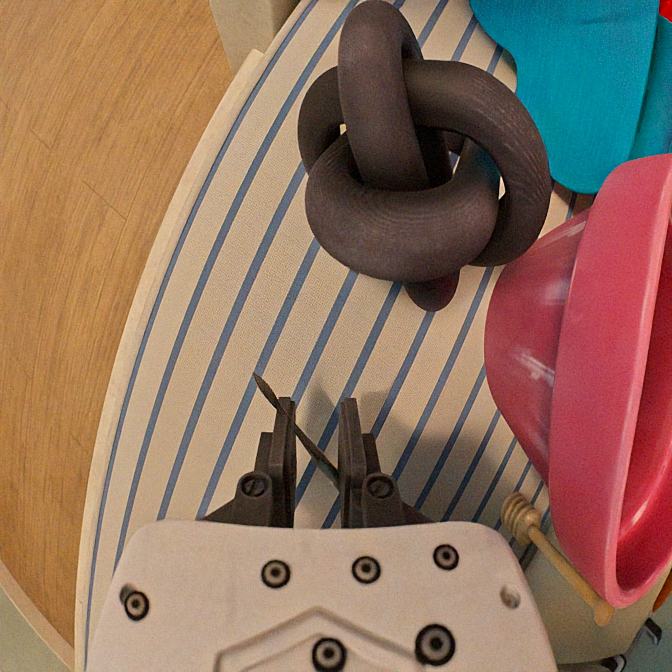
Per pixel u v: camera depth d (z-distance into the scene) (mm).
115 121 580
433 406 183
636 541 96
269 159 161
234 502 96
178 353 165
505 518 190
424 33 162
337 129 138
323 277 170
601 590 68
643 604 195
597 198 83
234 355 169
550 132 156
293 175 163
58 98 538
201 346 166
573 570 126
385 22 84
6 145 512
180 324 165
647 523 99
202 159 233
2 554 617
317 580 61
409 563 65
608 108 118
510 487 197
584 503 72
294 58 160
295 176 163
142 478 169
